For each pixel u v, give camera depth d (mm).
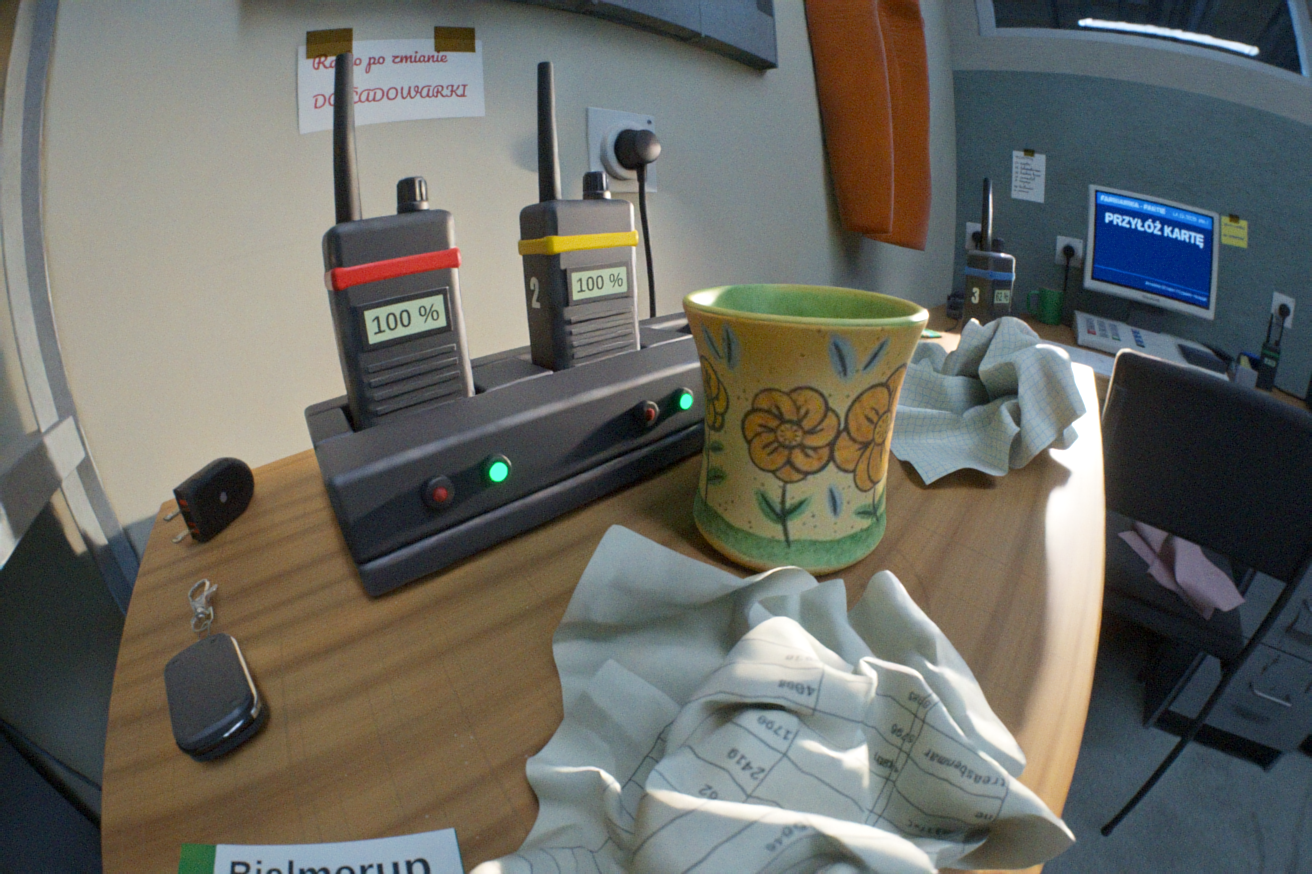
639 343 282
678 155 478
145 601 134
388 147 287
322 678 122
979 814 58
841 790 65
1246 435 286
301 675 121
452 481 168
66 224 133
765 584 135
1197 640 381
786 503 160
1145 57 606
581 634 137
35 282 118
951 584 157
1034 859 50
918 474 236
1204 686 471
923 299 1151
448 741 109
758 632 93
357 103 258
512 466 184
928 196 673
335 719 109
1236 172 528
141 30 119
